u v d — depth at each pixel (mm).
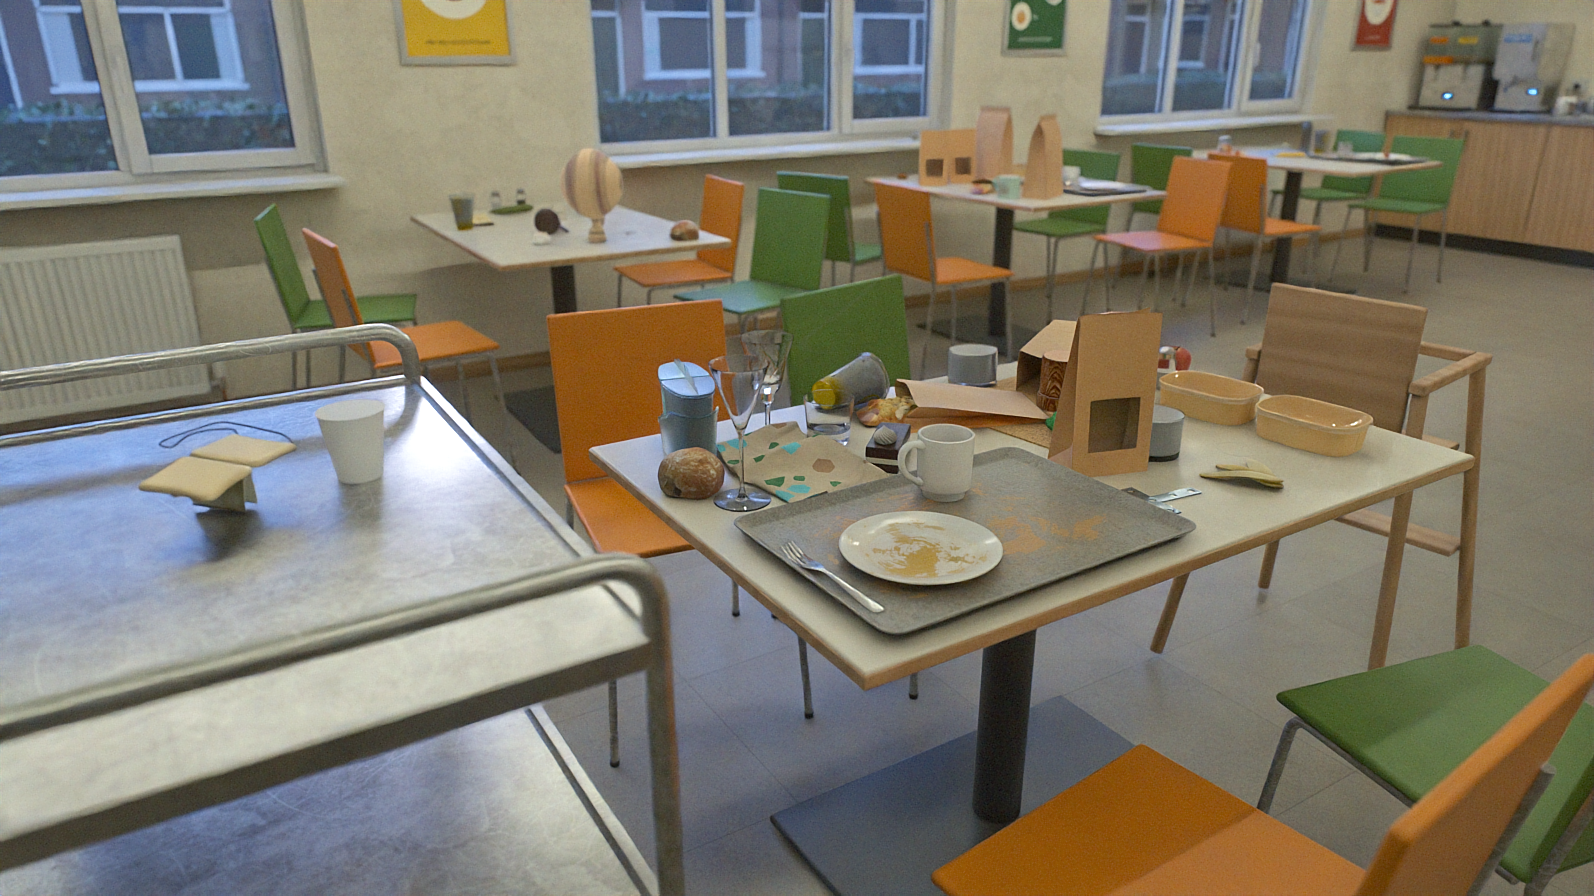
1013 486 1581
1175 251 5000
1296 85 7049
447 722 797
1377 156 5793
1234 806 1337
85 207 3748
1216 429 1825
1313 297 2117
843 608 1255
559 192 4617
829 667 2479
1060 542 1403
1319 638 2585
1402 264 6878
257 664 707
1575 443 3818
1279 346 2195
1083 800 1349
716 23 4830
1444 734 1473
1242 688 2387
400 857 1098
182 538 1077
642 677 2444
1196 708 2317
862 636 1195
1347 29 7047
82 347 3788
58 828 675
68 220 3734
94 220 3773
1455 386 4454
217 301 4055
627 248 3483
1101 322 1564
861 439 1790
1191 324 5457
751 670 2469
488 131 4383
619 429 2350
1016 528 1444
